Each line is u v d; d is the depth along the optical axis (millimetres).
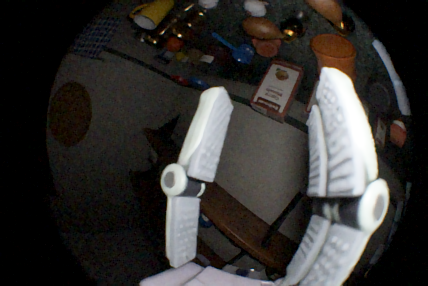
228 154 505
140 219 1037
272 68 297
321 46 105
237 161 480
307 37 139
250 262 379
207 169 55
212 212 322
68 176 265
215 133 59
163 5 106
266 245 257
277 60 290
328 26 68
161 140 617
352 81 106
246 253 395
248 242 257
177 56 525
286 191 369
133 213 928
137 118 646
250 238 275
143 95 600
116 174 660
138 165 807
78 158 344
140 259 672
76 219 289
